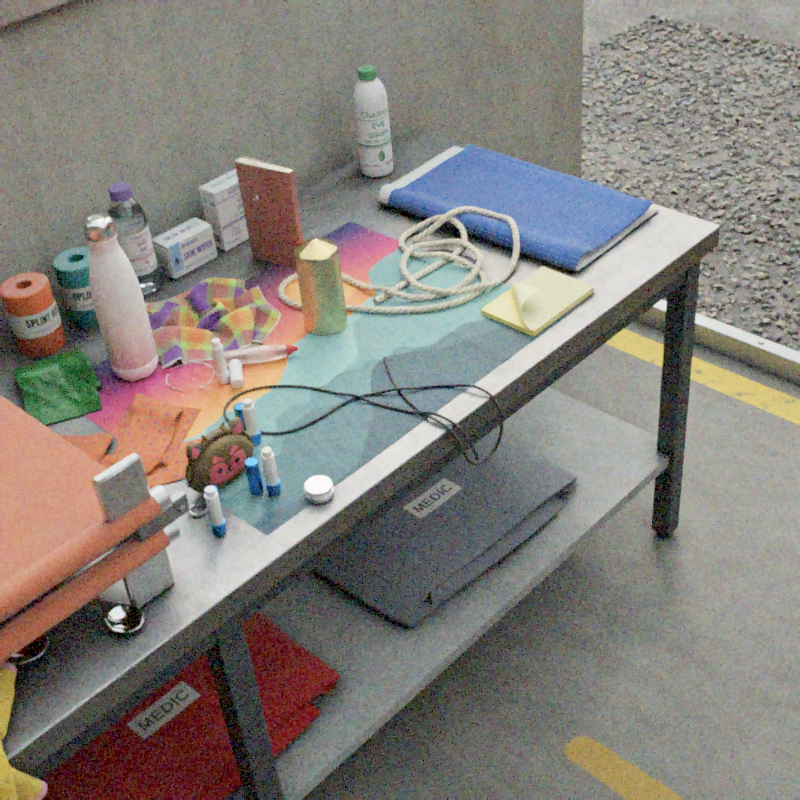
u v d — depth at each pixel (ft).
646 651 7.214
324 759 5.914
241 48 6.737
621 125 16.574
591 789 6.495
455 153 7.356
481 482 7.263
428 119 8.132
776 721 6.749
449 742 6.806
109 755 5.853
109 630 4.562
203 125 6.747
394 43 7.615
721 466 8.469
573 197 6.819
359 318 6.122
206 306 6.152
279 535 4.903
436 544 6.849
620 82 17.611
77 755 5.866
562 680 7.091
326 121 7.437
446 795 6.535
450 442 5.416
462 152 7.360
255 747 5.317
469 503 7.127
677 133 16.256
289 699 6.076
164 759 5.834
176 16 6.341
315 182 7.359
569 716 6.884
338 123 7.520
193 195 6.886
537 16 8.574
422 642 6.459
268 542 4.876
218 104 6.769
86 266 6.049
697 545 7.877
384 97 7.081
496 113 8.652
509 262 6.446
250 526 4.959
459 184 7.055
